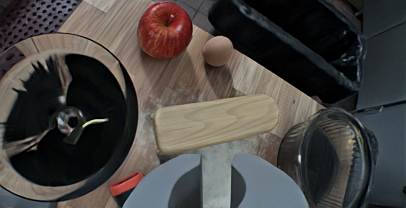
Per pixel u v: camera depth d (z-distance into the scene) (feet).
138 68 1.002
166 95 1.015
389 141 3.493
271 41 1.906
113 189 0.732
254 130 0.888
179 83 1.049
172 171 0.344
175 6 0.884
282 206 0.238
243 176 0.319
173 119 0.793
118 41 1.001
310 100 1.294
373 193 3.297
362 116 4.355
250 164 0.379
